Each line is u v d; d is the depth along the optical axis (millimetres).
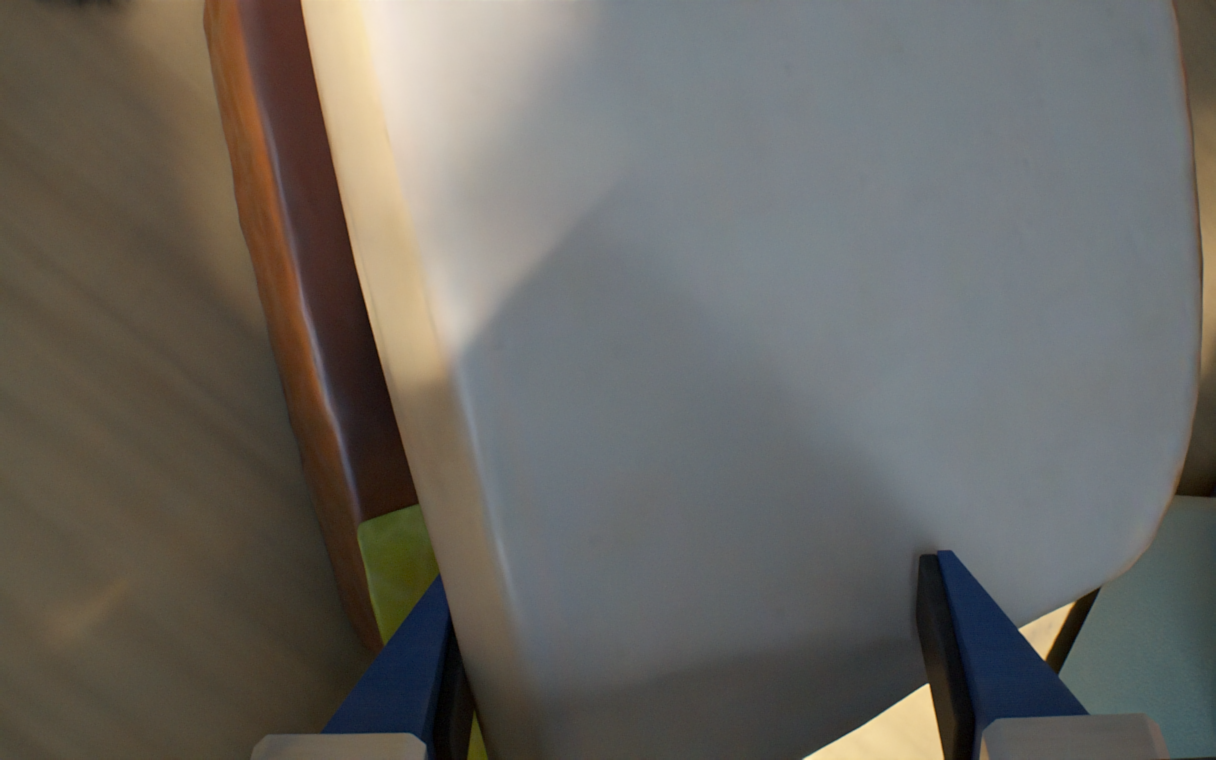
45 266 195
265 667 207
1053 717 142
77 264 197
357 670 214
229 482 206
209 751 203
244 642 206
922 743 262
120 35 200
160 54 203
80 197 197
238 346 207
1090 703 260
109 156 199
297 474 210
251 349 208
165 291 202
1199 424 299
